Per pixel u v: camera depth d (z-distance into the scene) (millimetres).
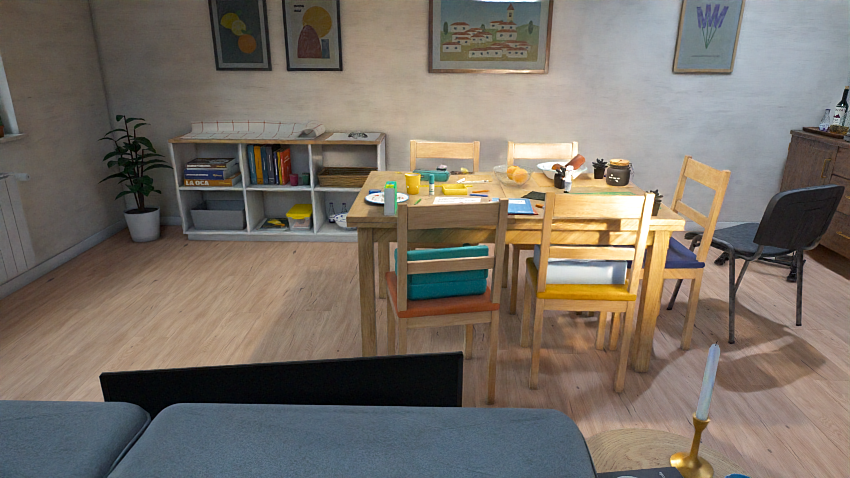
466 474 859
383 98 4292
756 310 3192
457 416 1000
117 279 3575
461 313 2174
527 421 987
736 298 3344
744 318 3097
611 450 1311
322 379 1533
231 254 4013
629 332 2325
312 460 880
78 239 4008
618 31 4099
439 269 2078
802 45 4105
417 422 978
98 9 4120
